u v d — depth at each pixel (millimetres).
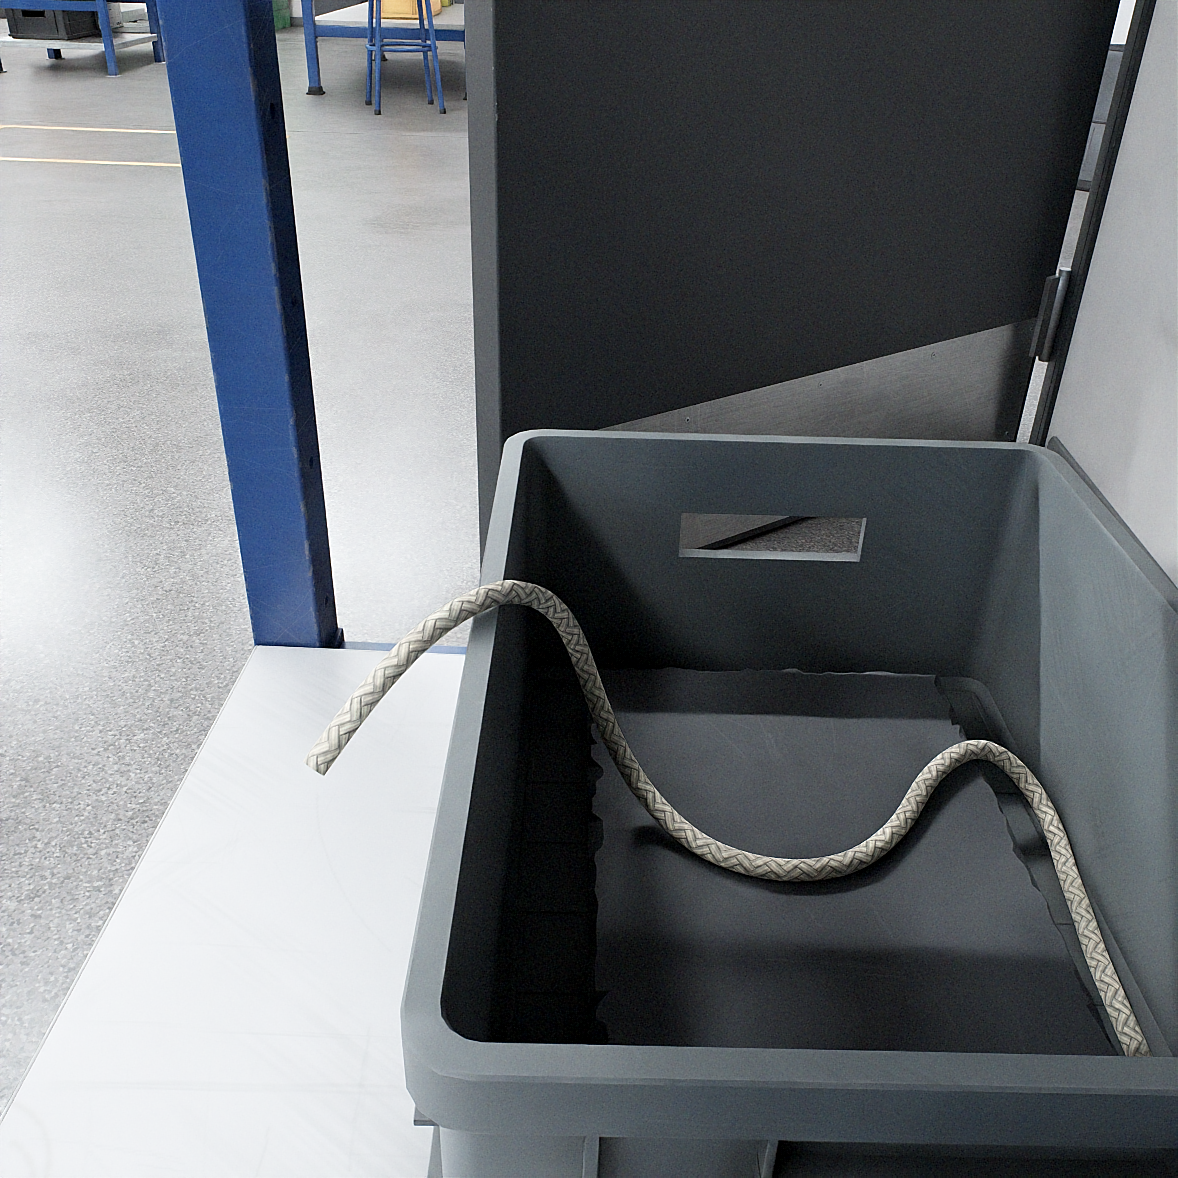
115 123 4232
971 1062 277
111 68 5353
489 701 408
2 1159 424
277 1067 461
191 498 1563
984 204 1484
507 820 531
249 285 608
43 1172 420
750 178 1227
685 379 1300
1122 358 1477
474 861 364
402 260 2671
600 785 542
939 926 472
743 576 648
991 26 1347
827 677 626
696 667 681
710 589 653
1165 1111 275
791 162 1252
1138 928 486
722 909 476
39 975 861
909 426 1598
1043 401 1728
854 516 628
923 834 520
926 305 1503
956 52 1331
